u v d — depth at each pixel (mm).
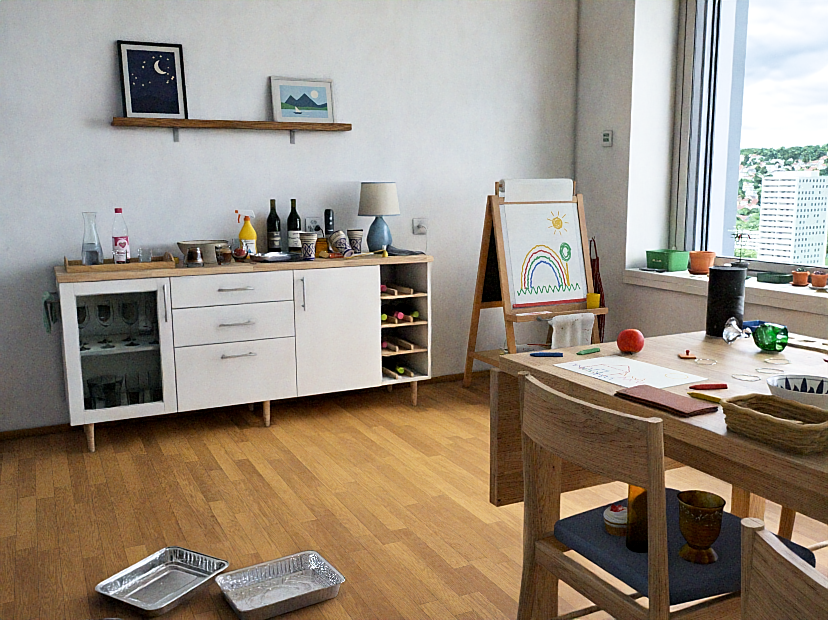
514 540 2655
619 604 1473
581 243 4432
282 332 3824
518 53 4682
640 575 1477
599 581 1531
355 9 4208
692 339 2237
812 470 1234
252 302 3737
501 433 2098
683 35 4495
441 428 3875
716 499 1544
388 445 3630
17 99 3580
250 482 3193
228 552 2586
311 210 4265
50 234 3721
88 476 3274
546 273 4311
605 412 1386
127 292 3487
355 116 4296
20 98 3585
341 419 4037
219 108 3975
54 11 3593
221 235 4073
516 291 4218
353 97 4275
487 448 3577
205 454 3529
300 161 4198
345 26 4198
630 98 4470
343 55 4216
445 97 4515
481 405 4269
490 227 4300
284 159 4159
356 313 3980
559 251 4361
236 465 3387
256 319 3758
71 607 2256
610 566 1542
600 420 1397
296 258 3952
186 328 3619
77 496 3064
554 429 1512
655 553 1353
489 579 2395
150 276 3508
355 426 3918
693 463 1548
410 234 4546
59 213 3725
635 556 1547
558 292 4333
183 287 3586
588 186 4867
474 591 2326
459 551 2579
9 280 3674
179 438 3755
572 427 1460
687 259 4467
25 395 3776
